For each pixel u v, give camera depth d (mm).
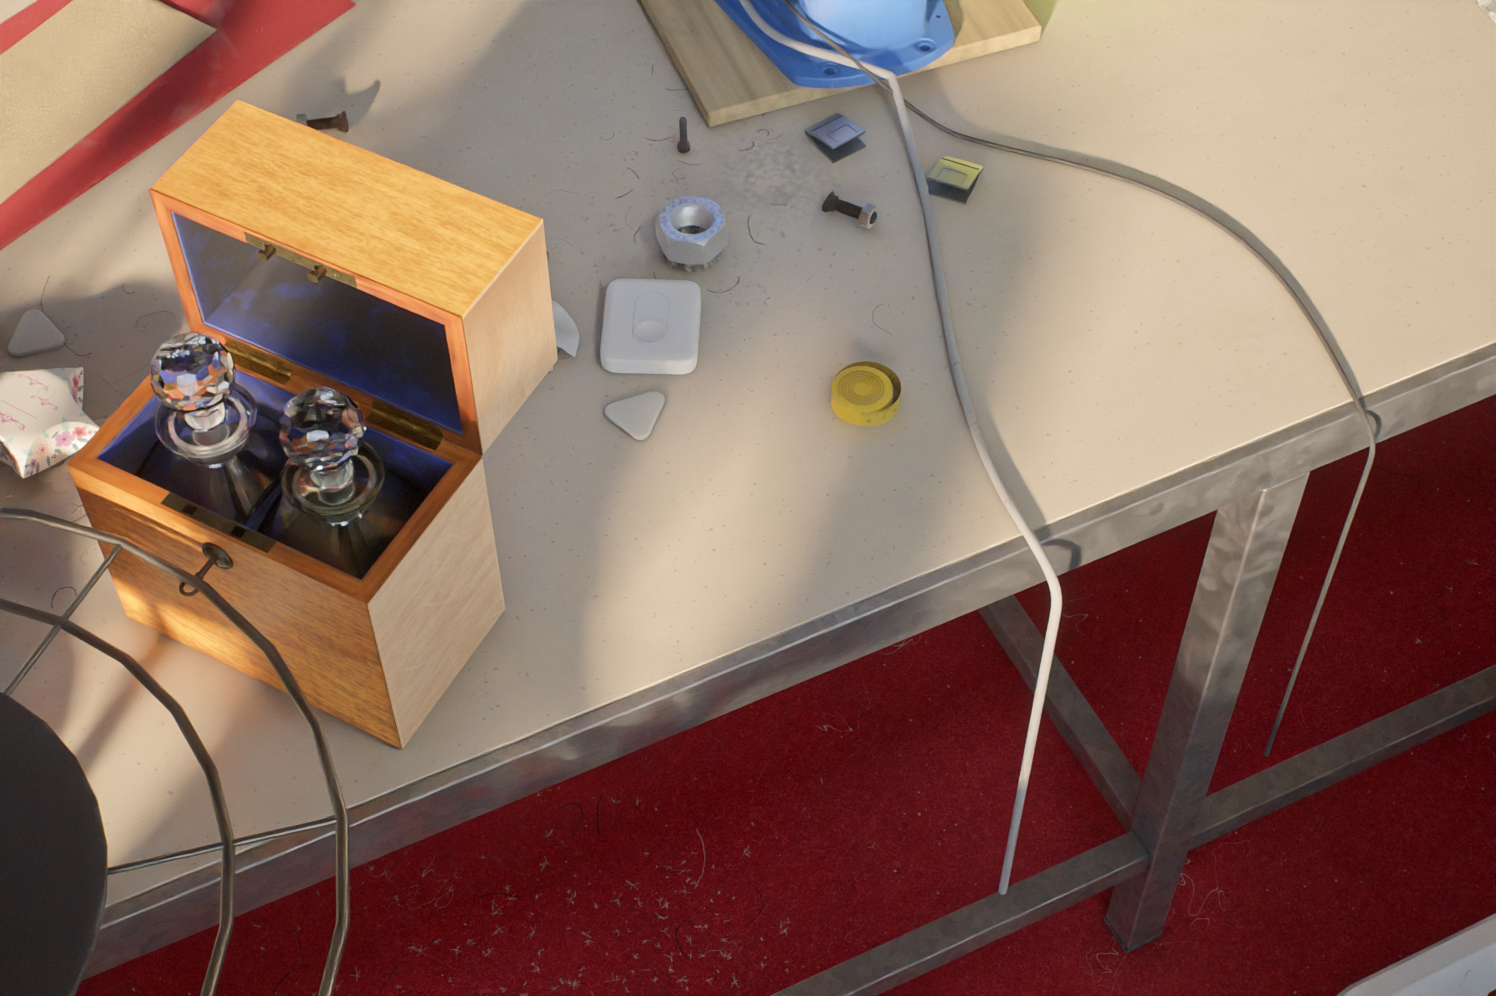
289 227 1240
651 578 1434
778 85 1699
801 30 1698
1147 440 1506
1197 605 1704
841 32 1684
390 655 1284
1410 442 2500
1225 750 2251
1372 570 2390
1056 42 1755
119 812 1327
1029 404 1525
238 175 1266
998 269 1604
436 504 1272
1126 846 1976
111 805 1330
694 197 1600
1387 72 1735
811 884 2157
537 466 1491
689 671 1393
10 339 1559
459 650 1374
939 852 2179
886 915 2137
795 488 1480
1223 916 2137
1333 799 2217
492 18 1771
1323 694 2293
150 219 1632
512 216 1246
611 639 1405
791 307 1580
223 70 1728
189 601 1347
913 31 1711
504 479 1484
